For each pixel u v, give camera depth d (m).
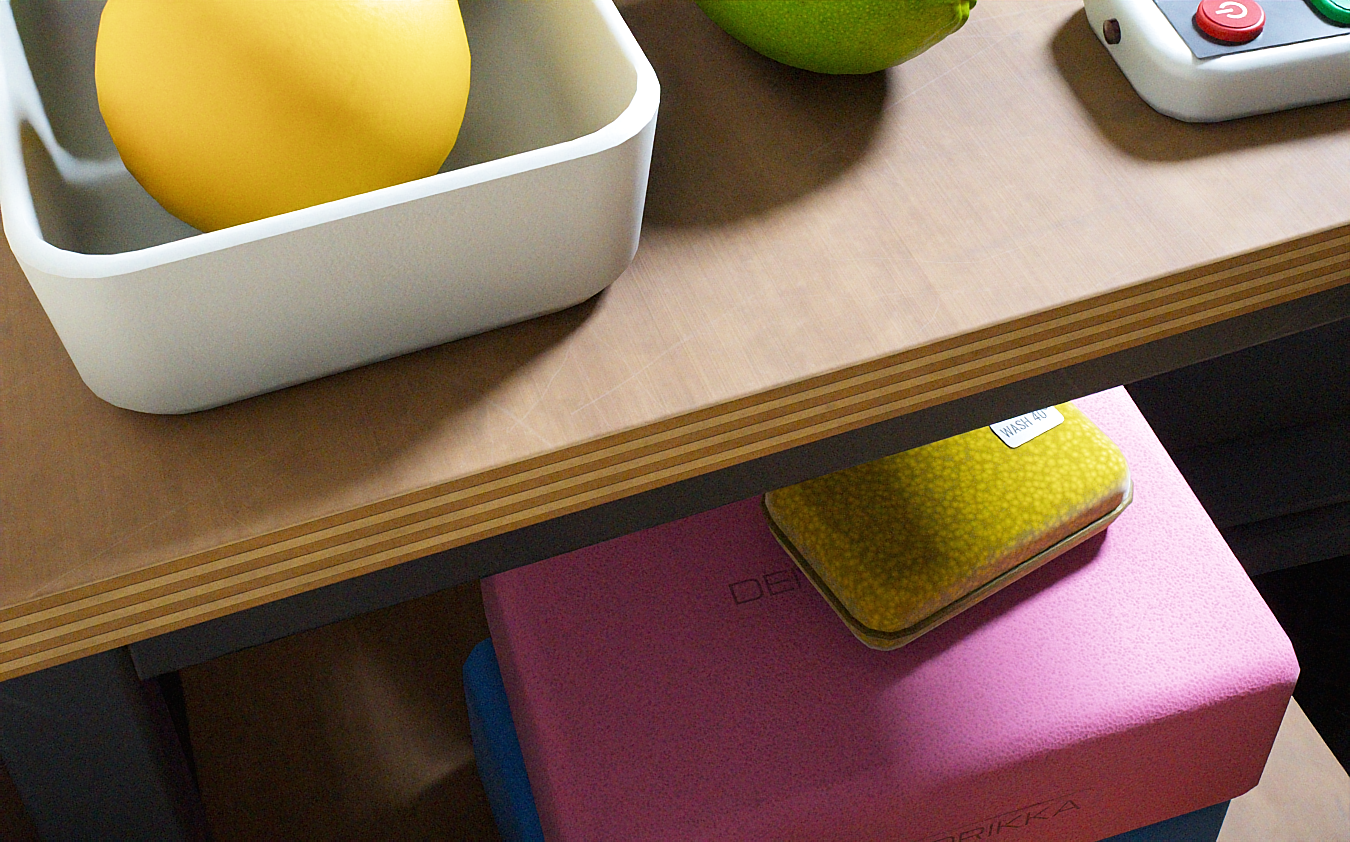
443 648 0.716
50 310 0.276
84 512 0.283
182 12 0.280
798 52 0.343
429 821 0.660
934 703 0.523
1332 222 0.330
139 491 0.286
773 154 0.346
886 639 0.523
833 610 0.548
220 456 0.291
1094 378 0.344
